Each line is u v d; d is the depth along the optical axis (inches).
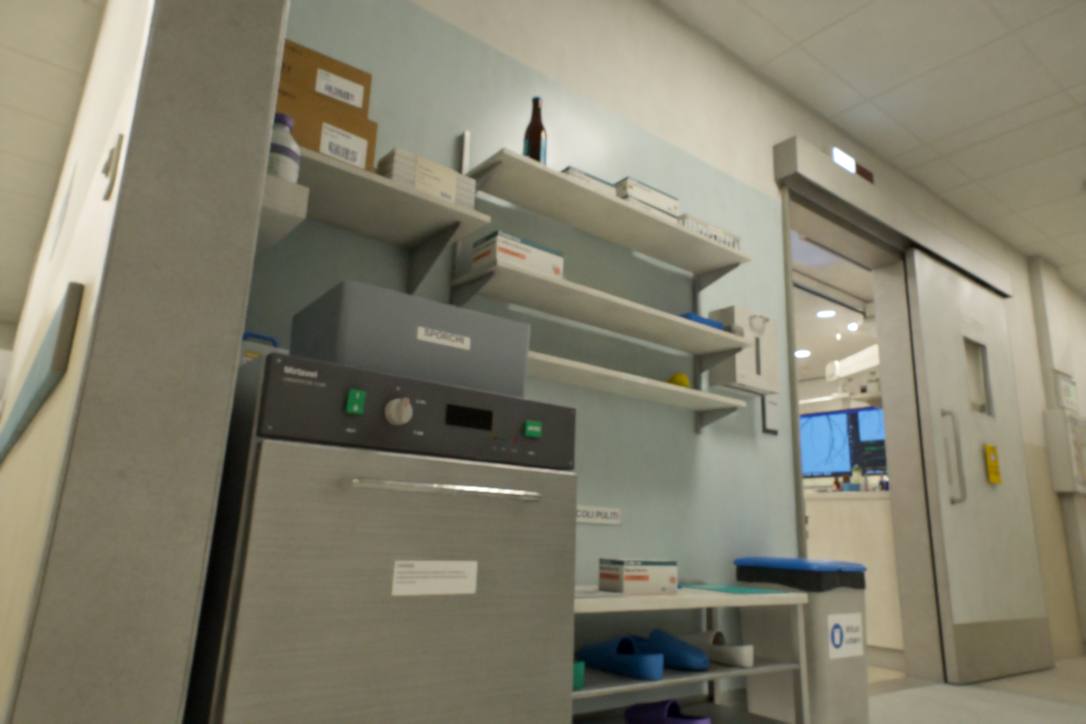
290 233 68.32
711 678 72.88
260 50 42.26
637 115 104.80
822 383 404.34
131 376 35.18
